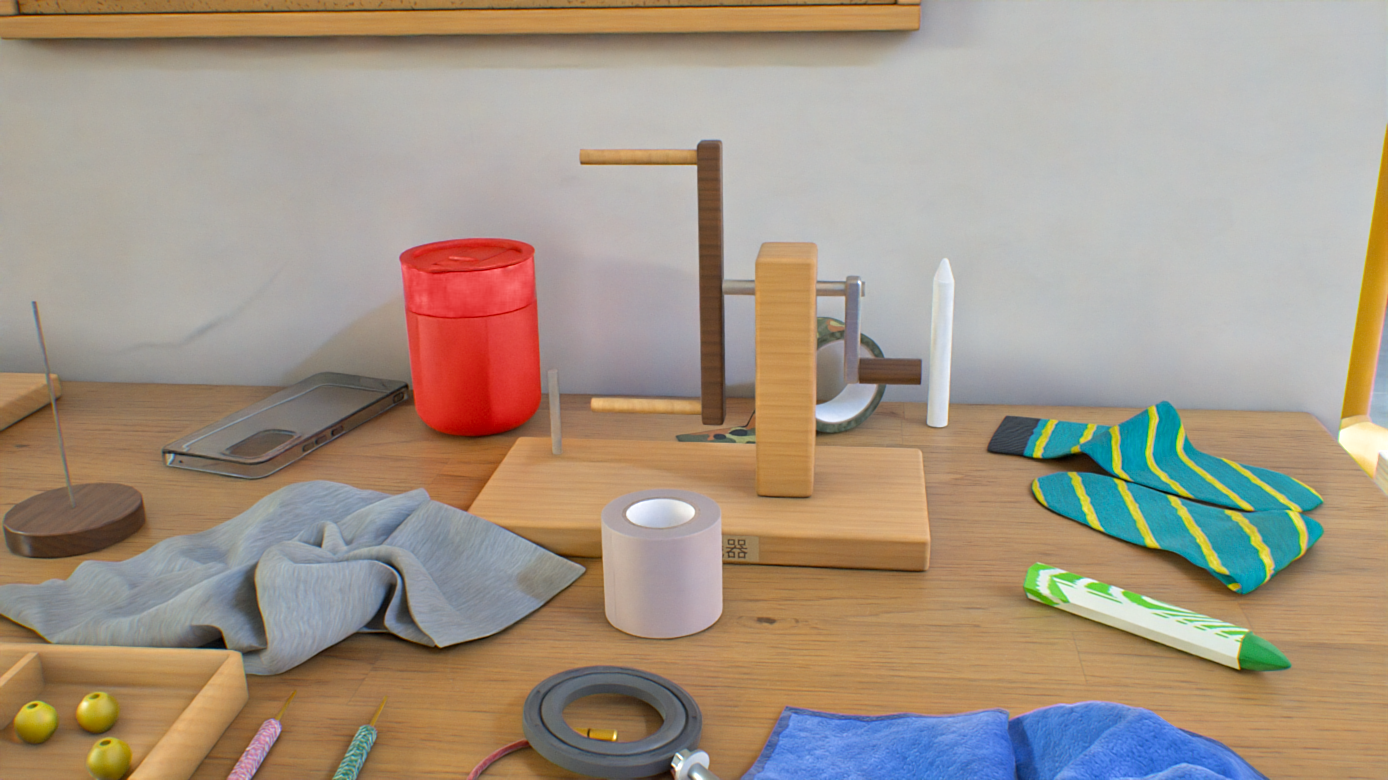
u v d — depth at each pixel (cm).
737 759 49.9
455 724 52.5
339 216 89.3
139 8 85.0
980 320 86.1
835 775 47.9
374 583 58.6
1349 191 80.5
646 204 86.3
